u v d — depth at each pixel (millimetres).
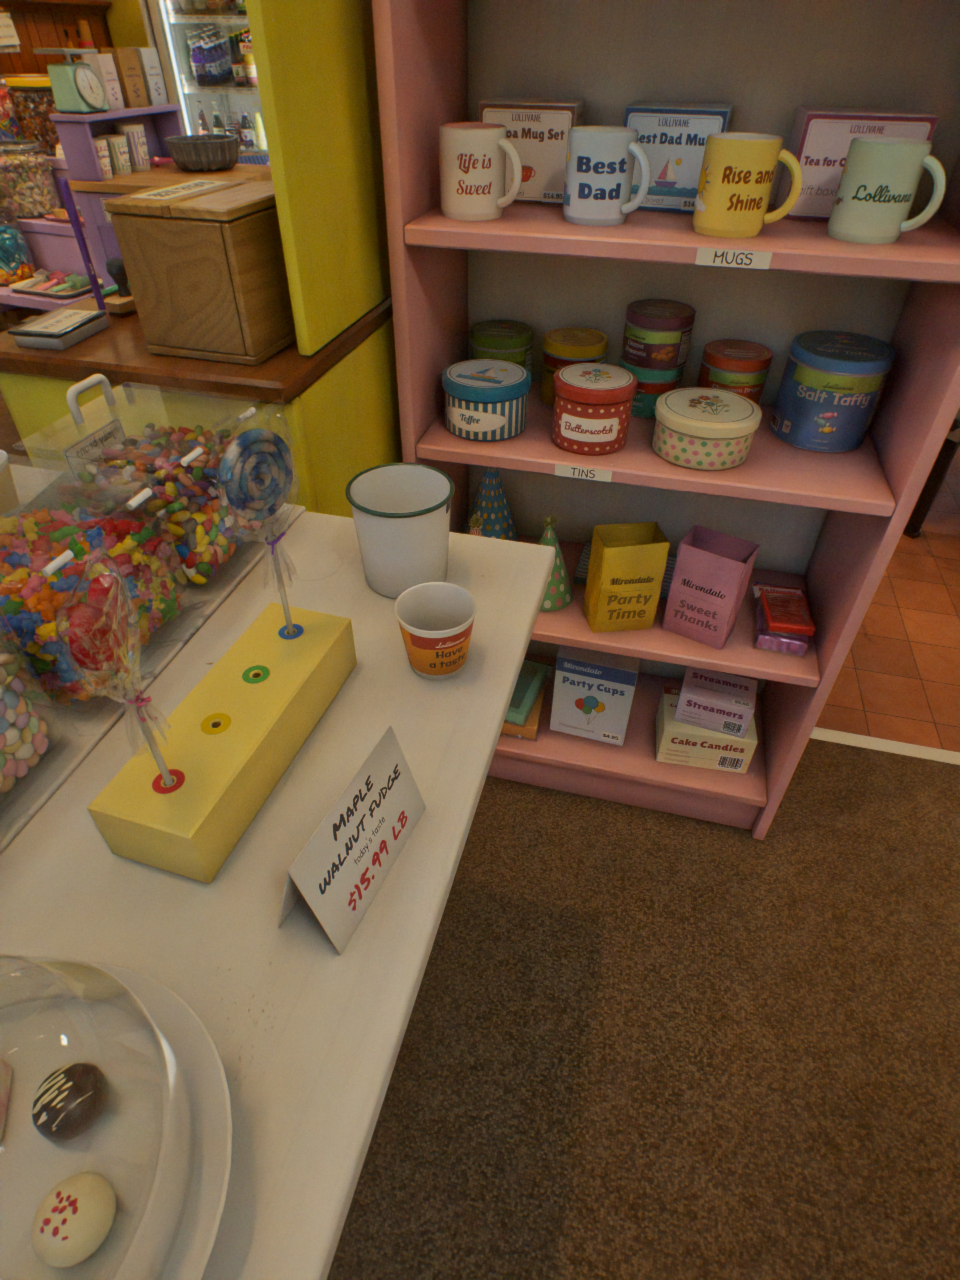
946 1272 912
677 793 1404
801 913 1286
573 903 1296
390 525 598
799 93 921
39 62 4791
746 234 825
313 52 695
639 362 1073
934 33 858
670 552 1387
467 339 1221
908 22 857
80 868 442
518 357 1125
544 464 1012
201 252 708
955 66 871
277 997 384
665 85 949
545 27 942
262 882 436
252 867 443
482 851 1377
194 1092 318
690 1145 1014
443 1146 1010
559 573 1231
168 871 441
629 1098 1058
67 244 2917
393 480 665
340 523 757
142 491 544
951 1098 1063
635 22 917
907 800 1480
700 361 1155
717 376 1065
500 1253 922
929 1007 1163
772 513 1286
